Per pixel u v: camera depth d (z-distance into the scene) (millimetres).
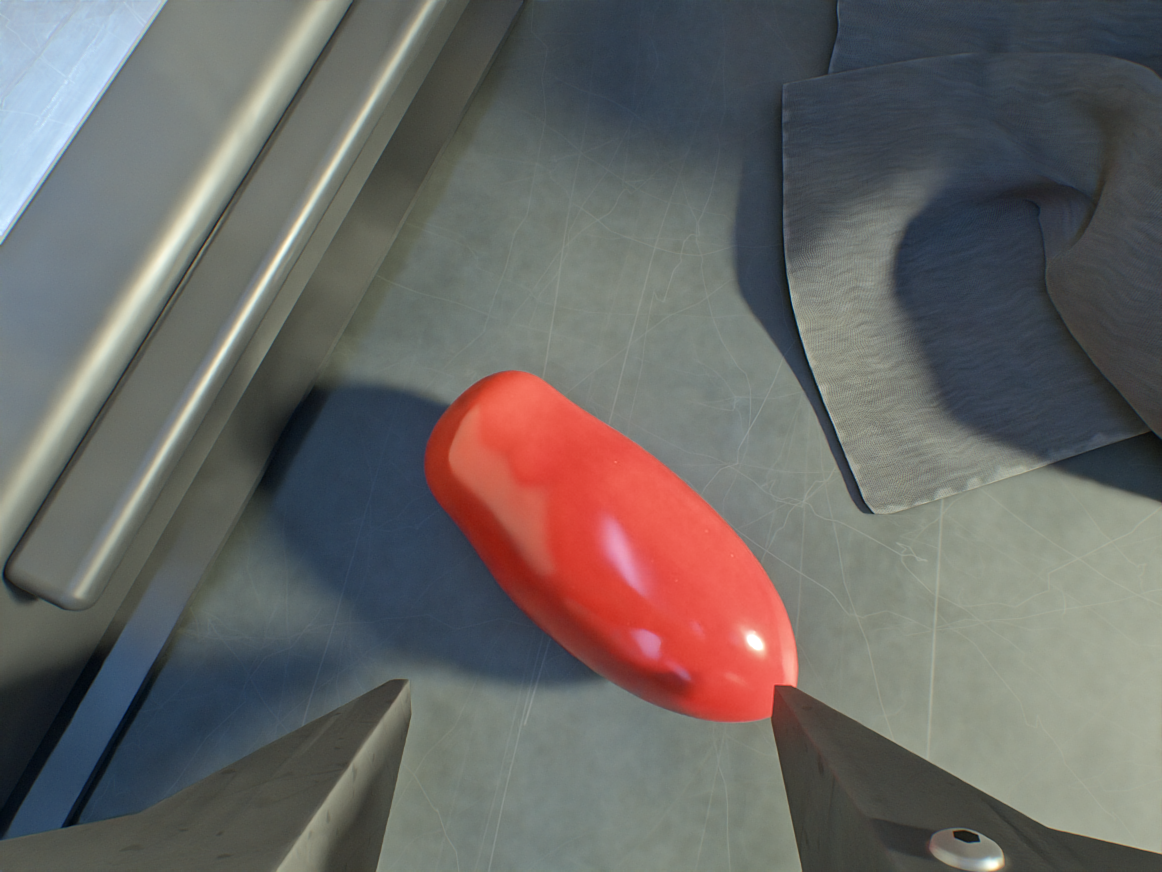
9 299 124
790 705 113
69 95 127
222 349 132
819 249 173
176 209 133
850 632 162
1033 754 155
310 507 172
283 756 95
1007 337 175
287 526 171
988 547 165
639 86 196
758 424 173
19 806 153
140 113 132
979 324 176
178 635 166
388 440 175
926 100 178
